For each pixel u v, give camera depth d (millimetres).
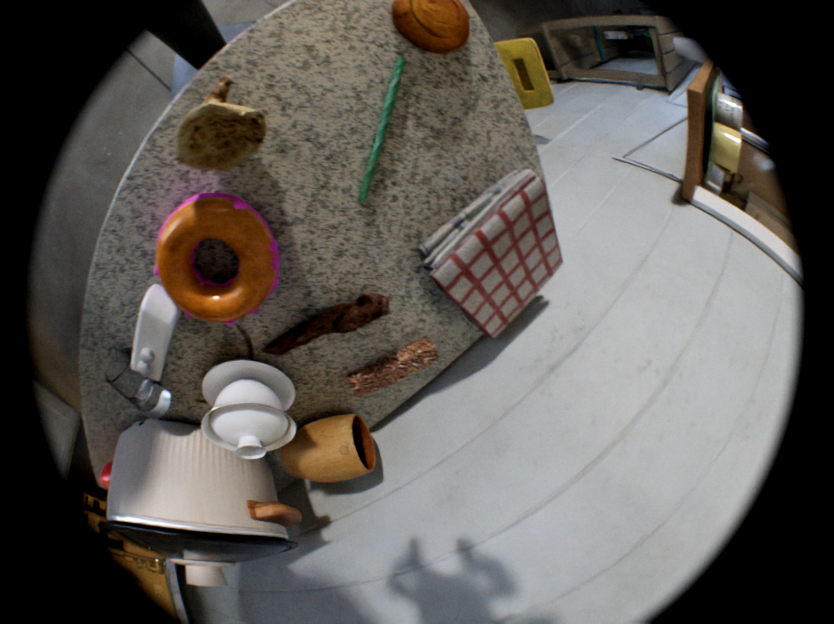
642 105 421
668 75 279
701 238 226
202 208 109
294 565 325
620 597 82
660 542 101
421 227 228
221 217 117
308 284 210
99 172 311
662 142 334
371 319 230
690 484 118
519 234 232
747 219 140
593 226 379
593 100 574
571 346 316
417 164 188
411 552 266
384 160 175
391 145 170
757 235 121
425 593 212
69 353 449
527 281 285
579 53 639
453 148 191
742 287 150
